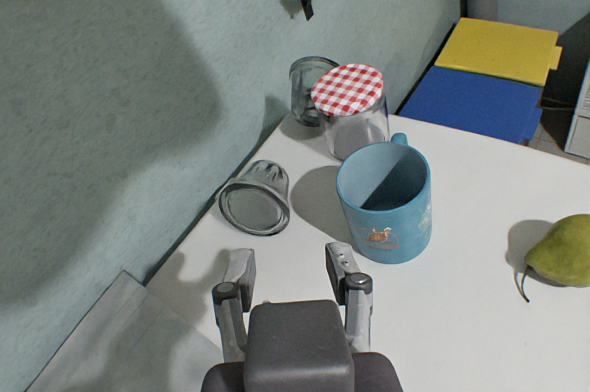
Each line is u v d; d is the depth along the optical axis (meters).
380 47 1.007
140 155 0.552
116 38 0.469
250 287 0.176
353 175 0.406
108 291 0.498
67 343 0.468
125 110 0.512
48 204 0.467
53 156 0.454
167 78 0.547
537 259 0.343
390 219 0.344
